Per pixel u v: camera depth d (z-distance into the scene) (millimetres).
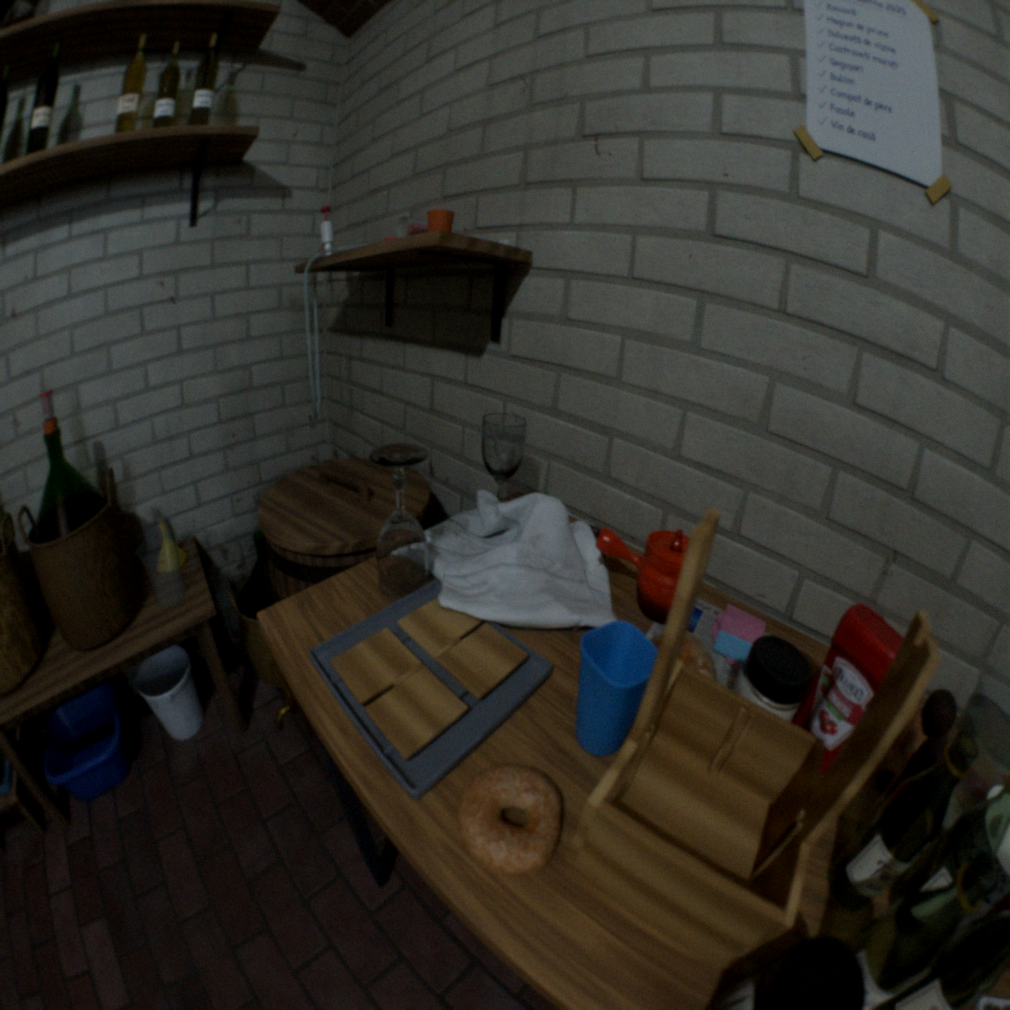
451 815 289
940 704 226
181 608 805
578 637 490
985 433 272
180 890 552
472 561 550
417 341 964
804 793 224
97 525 583
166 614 772
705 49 370
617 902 232
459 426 933
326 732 332
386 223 937
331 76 895
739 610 529
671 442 614
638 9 396
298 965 538
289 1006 448
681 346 563
